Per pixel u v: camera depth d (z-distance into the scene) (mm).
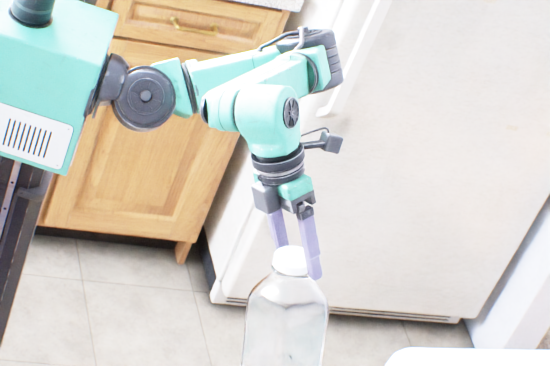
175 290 3508
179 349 3342
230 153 3348
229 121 1699
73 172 3250
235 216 3395
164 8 3001
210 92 1723
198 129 3253
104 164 3258
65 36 1898
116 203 3352
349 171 3210
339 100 2983
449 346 3711
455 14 2962
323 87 1881
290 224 3285
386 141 3172
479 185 3340
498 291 3665
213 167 3339
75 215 3344
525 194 3399
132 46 3041
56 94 1902
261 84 1701
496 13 2985
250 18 3062
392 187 3277
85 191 3308
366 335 3629
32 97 1908
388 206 3318
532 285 3510
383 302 3554
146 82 1914
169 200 3385
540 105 3203
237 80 1772
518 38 3047
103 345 3261
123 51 3045
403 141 3184
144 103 1911
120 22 2990
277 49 1960
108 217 3373
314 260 1763
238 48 3112
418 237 3416
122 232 3418
